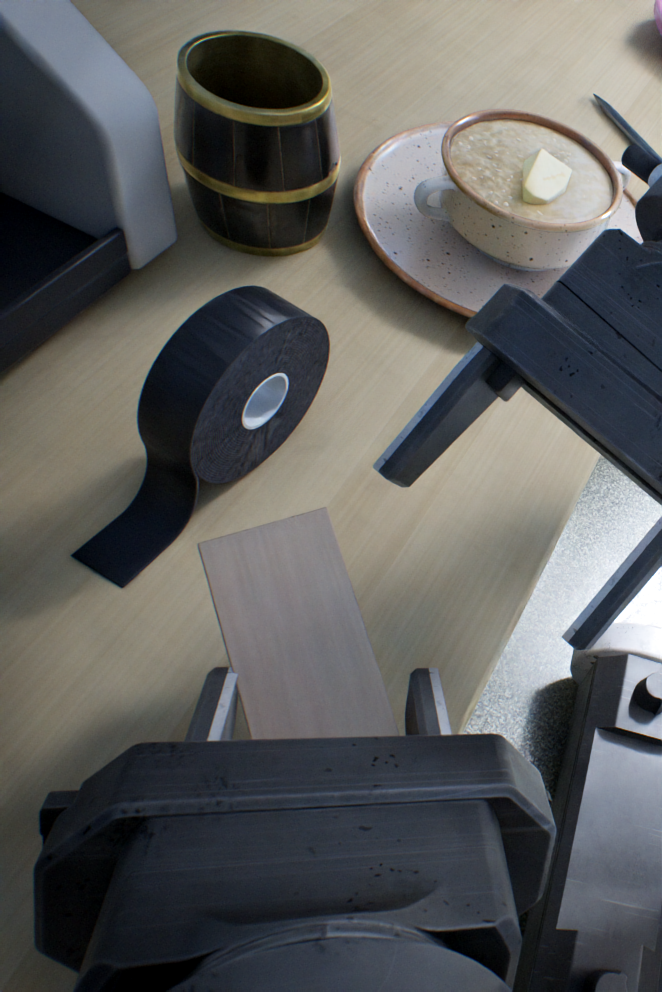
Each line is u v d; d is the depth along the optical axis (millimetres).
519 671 1318
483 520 410
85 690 312
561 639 1373
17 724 299
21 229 392
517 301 296
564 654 1360
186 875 175
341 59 583
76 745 301
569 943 938
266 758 208
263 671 267
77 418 371
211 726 234
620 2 772
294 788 201
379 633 361
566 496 434
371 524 389
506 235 472
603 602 289
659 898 1012
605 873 1007
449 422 311
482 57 644
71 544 340
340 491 393
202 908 168
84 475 358
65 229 400
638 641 1195
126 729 309
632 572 289
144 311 414
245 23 571
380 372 440
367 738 223
